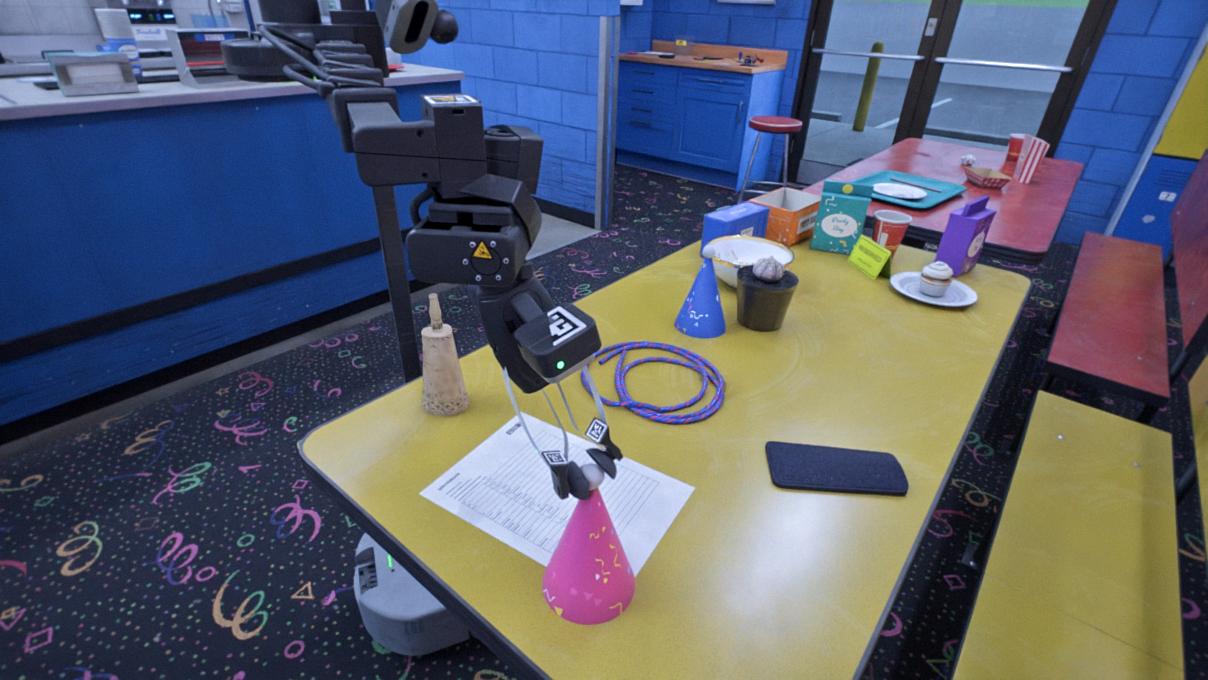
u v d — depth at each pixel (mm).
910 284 1380
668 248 3557
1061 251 3734
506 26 3646
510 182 391
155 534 1590
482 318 470
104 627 1357
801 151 4783
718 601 632
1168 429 2145
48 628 1350
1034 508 1164
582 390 965
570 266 3270
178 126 1893
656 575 658
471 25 3832
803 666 573
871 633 606
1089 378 1619
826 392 983
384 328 2602
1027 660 889
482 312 466
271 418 2033
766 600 635
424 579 664
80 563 1503
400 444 835
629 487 776
